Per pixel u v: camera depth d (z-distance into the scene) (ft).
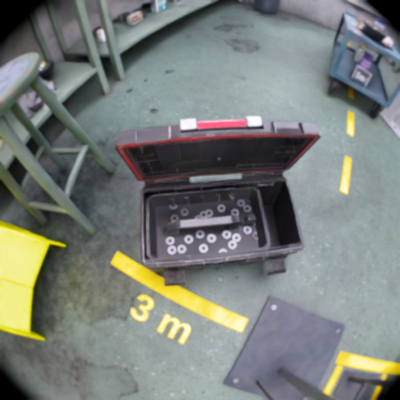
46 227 2.652
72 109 3.597
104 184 2.919
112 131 3.309
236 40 4.646
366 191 2.921
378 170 3.096
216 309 2.309
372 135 3.434
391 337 2.000
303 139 1.711
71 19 3.287
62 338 2.071
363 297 2.291
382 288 2.316
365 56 2.990
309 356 2.014
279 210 2.543
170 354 2.093
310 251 2.567
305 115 3.509
